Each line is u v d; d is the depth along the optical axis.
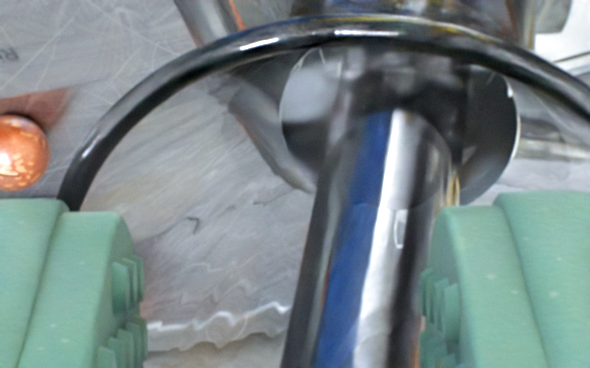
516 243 0.087
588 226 0.088
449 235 0.089
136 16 0.505
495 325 0.080
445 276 0.091
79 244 0.088
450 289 0.085
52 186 0.613
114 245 0.090
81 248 0.088
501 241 0.088
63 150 0.596
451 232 0.089
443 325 0.085
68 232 0.090
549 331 0.079
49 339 0.080
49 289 0.084
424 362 0.098
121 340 0.091
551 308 0.081
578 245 0.086
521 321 0.081
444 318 0.085
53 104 0.579
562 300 0.081
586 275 0.083
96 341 0.081
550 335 0.079
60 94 0.574
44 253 0.087
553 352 0.078
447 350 0.091
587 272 0.084
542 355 0.078
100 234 0.090
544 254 0.085
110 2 0.503
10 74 0.538
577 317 0.080
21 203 0.092
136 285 0.095
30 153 0.572
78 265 0.086
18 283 0.084
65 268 0.086
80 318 0.082
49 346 0.079
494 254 0.087
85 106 0.576
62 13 0.511
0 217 0.090
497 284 0.084
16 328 0.080
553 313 0.081
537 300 0.082
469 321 0.081
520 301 0.082
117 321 0.091
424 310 0.099
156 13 0.503
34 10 0.513
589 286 0.083
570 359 0.077
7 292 0.083
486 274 0.085
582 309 0.081
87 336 0.080
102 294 0.084
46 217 0.090
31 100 0.580
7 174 0.572
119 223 0.093
